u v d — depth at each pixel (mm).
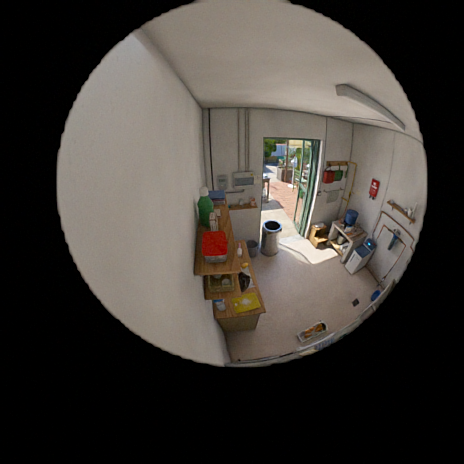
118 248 166
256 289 1210
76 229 77
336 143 2392
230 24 207
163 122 438
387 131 1491
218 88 891
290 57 391
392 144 1438
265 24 203
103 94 120
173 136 570
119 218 190
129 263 185
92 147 124
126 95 192
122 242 183
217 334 784
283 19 166
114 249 154
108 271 118
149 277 240
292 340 993
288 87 823
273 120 2089
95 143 130
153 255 293
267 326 1320
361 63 245
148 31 137
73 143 78
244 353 851
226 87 877
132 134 244
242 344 1029
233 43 315
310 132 2242
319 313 1351
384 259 1454
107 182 166
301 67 468
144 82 254
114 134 179
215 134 2028
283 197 5055
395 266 1061
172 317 258
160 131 415
